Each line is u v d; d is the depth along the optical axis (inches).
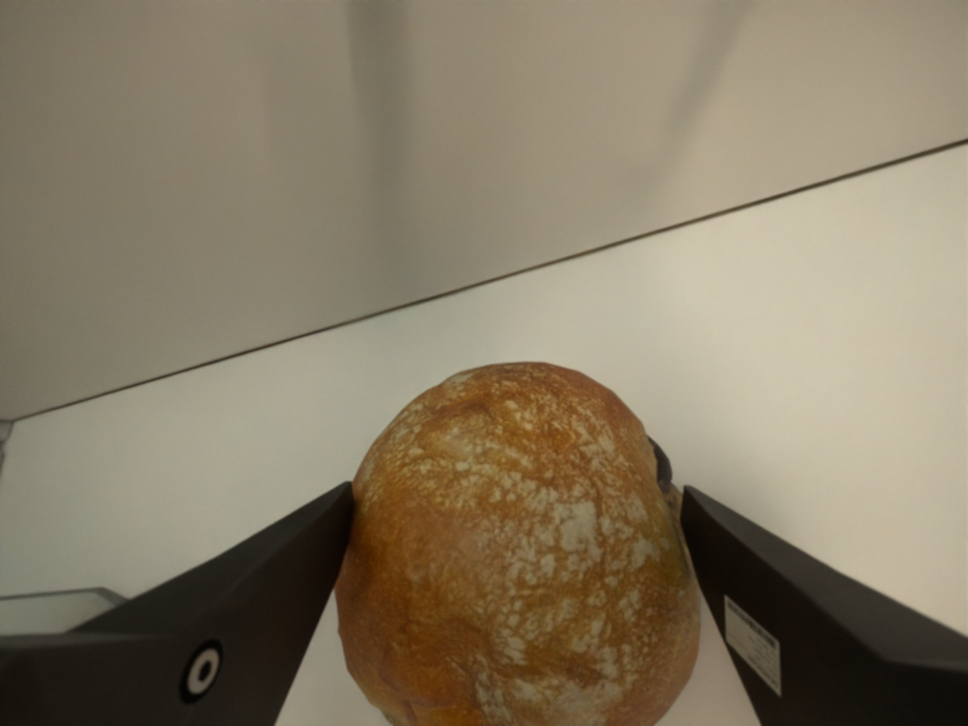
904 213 5.70
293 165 5.07
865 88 4.85
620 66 4.37
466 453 4.35
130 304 7.24
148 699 2.53
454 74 4.29
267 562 3.45
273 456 8.17
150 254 6.20
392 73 4.22
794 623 3.10
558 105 4.69
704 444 5.77
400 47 4.01
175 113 4.38
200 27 3.72
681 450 5.84
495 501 4.03
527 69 4.31
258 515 7.92
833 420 5.36
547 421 4.46
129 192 5.20
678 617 4.15
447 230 6.32
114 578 8.71
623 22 4.00
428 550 4.02
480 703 4.13
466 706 4.25
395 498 4.41
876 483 5.05
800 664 3.06
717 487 5.59
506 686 3.87
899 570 4.79
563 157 5.33
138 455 9.43
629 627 3.84
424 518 4.15
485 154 5.18
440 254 6.81
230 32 3.78
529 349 6.98
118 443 9.76
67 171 4.87
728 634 3.83
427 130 4.82
